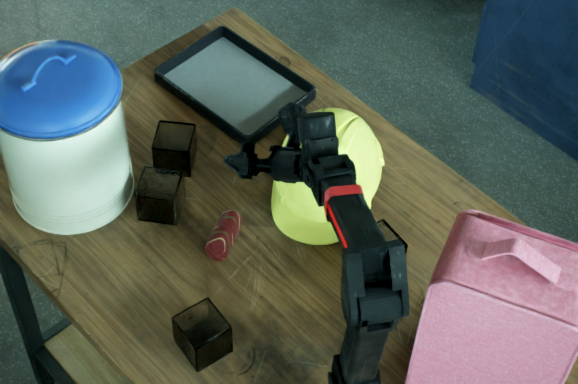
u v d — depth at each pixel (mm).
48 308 2829
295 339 1784
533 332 1443
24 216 1933
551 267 1450
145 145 2079
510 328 1457
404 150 2089
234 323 1802
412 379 1672
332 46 3581
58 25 3616
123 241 1915
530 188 3169
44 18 3639
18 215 1950
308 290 1853
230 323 1802
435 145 3279
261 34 2315
